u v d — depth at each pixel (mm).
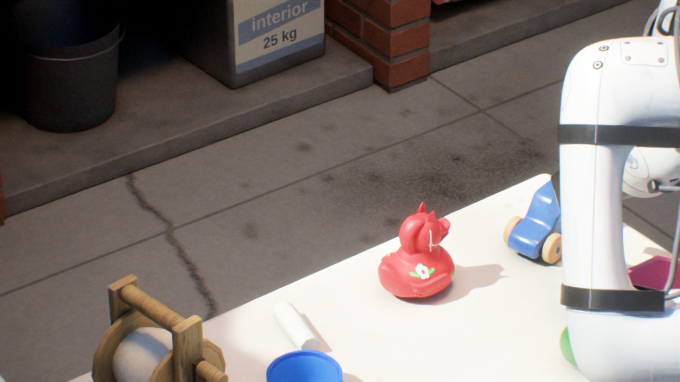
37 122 3490
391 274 1933
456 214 2093
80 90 3433
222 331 1915
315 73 3675
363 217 3337
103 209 3358
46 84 3419
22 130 3497
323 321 1929
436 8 3892
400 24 3621
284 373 1815
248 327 1920
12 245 3265
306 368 1821
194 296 3140
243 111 3555
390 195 3396
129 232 3298
